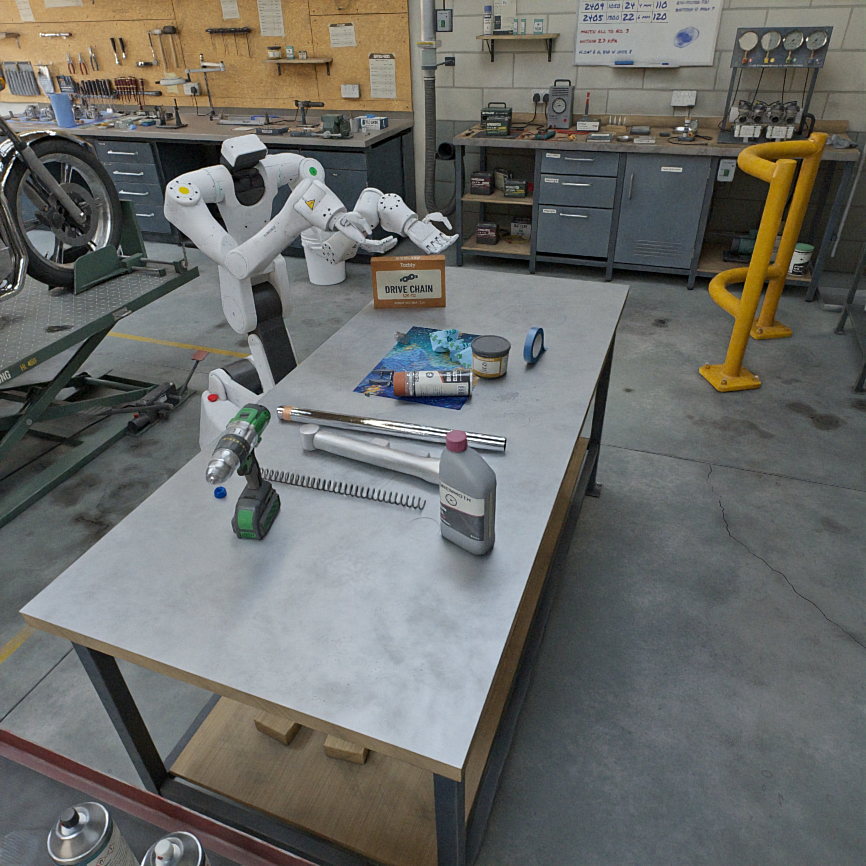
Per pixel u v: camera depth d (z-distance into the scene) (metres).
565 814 1.647
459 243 4.834
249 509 1.240
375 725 0.934
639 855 1.564
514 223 4.982
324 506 1.337
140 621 1.104
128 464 2.953
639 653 2.036
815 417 3.096
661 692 1.922
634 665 2.001
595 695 1.920
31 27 5.847
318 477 1.418
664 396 3.295
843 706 1.867
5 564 2.448
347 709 0.956
